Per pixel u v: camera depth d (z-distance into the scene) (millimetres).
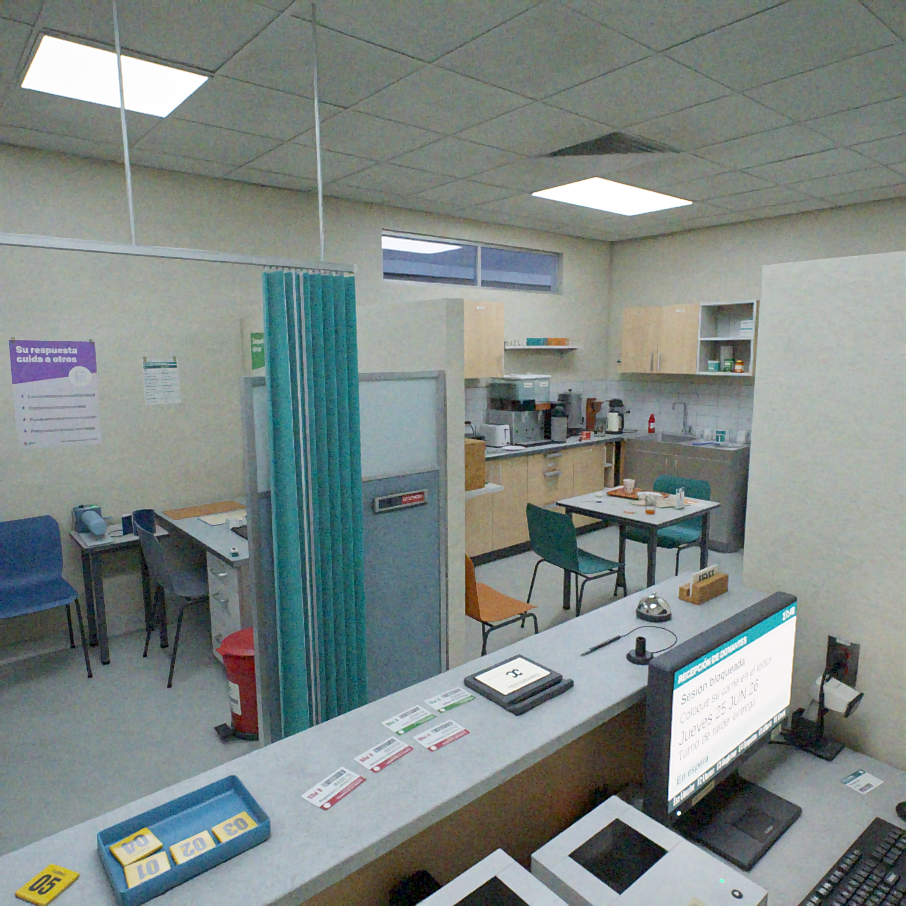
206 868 829
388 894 1043
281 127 3198
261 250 4363
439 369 2773
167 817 919
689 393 6218
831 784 1497
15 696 3317
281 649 2227
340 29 2224
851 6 2094
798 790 1478
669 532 4591
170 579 3701
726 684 1309
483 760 1051
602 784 1408
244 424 2212
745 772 1542
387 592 2675
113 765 2759
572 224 5761
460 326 2758
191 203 4044
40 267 3577
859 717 1635
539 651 1427
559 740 1122
